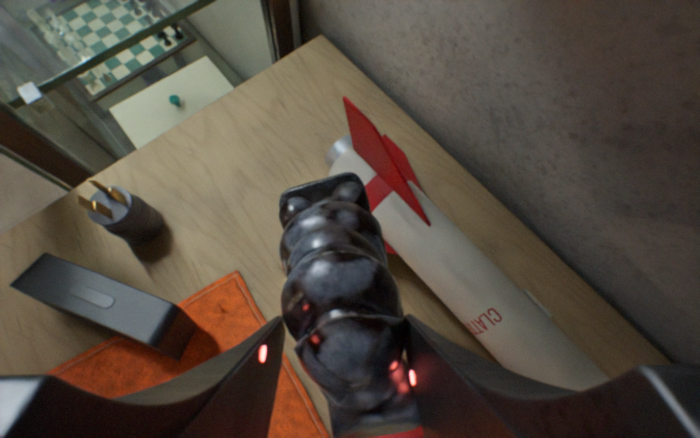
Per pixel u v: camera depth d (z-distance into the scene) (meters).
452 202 0.412
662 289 0.328
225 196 0.403
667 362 0.362
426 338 0.110
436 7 0.326
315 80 0.462
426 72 0.391
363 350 0.114
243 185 0.408
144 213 0.350
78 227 0.384
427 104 0.424
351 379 0.116
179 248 0.381
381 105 0.453
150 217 0.360
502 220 0.407
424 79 0.400
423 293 0.376
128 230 0.342
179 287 0.367
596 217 0.335
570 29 0.250
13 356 0.340
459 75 0.356
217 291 0.364
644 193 0.283
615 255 0.346
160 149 0.419
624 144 0.271
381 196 0.312
